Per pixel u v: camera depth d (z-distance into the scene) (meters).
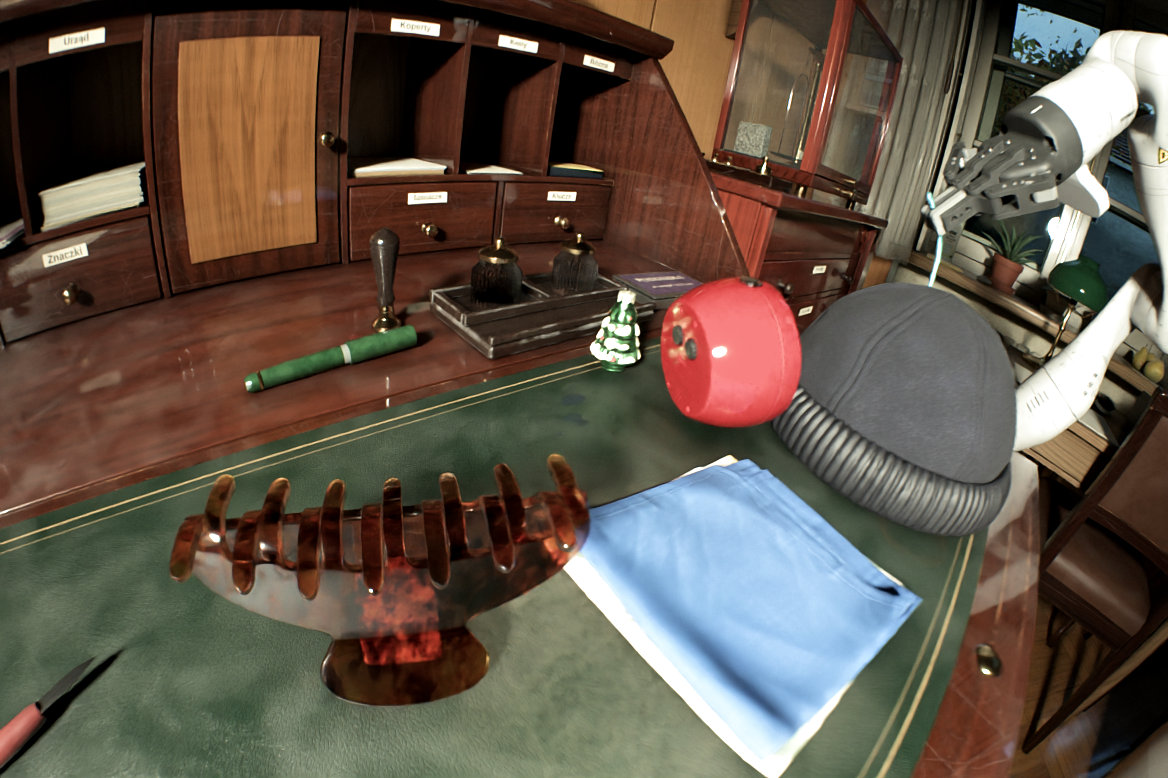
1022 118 0.235
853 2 0.529
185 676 0.111
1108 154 0.883
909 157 1.242
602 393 0.322
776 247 0.670
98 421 0.197
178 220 0.326
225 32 0.267
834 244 0.829
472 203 0.546
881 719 0.142
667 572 0.189
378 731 0.121
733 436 0.303
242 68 0.296
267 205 0.382
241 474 0.198
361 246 0.479
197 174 0.317
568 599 0.182
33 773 0.052
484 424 0.271
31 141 0.193
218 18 0.255
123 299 0.315
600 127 0.665
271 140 0.352
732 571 0.194
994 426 0.226
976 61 1.125
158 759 0.084
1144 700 0.667
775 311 0.258
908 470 0.236
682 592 0.181
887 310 0.269
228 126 0.316
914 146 1.141
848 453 0.258
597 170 0.652
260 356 0.292
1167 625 0.477
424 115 0.534
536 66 0.541
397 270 0.476
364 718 0.123
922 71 1.045
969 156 0.299
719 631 0.166
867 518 0.249
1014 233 1.186
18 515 0.125
